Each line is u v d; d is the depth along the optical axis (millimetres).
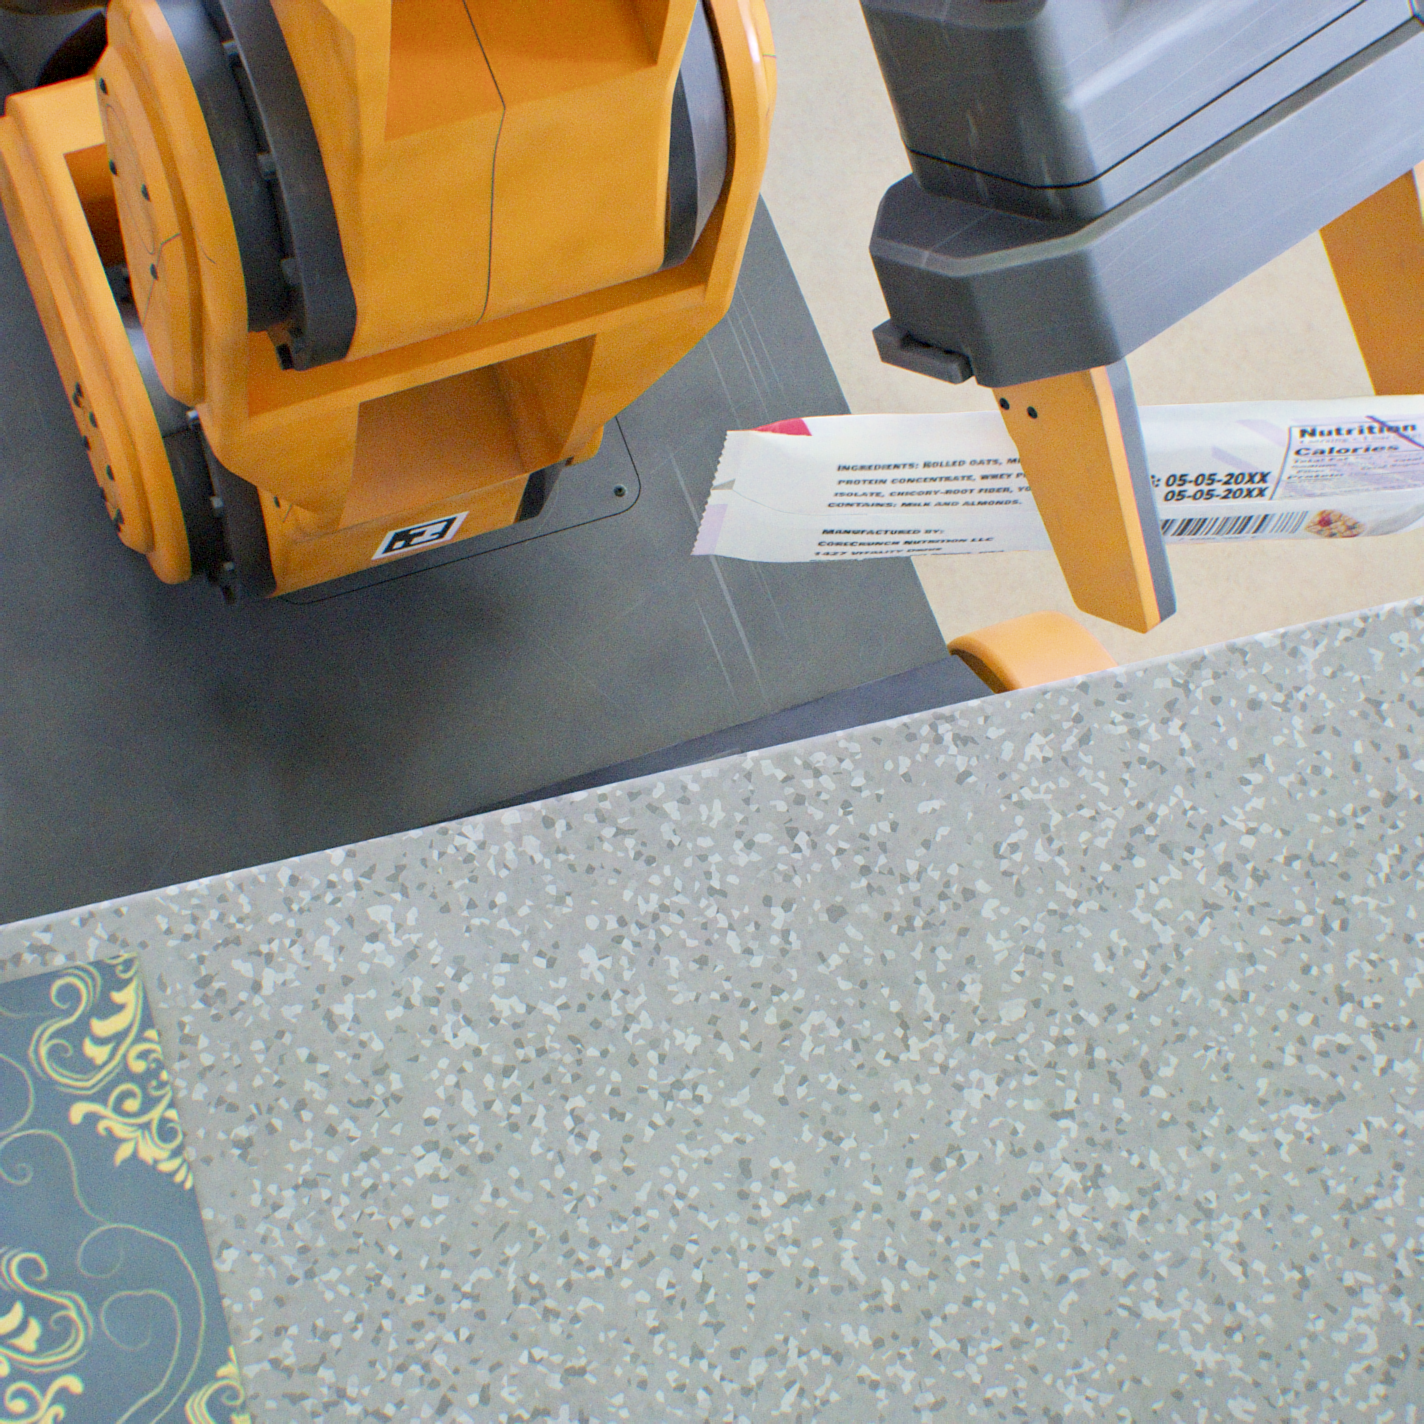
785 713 1681
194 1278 842
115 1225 844
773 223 1768
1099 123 660
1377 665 924
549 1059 868
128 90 1204
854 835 894
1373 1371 869
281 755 1659
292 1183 852
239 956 867
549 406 1433
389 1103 861
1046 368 674
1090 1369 861
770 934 884
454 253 1206
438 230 1193
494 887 880
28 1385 831
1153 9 661
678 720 1686
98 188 1592
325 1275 847
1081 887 897
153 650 1667
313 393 1298
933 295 677
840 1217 865
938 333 682
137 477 1538
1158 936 895
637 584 1704
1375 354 756
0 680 1654
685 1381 849
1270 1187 879
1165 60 665
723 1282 857
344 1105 859
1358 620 927
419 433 1499
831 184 1968
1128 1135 879
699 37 1216
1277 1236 876
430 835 882
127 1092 854
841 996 881
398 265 1200
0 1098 850
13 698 1652
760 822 892
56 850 1633
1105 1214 873
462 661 1682
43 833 1635
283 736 1662
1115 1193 875
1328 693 920
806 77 1986
